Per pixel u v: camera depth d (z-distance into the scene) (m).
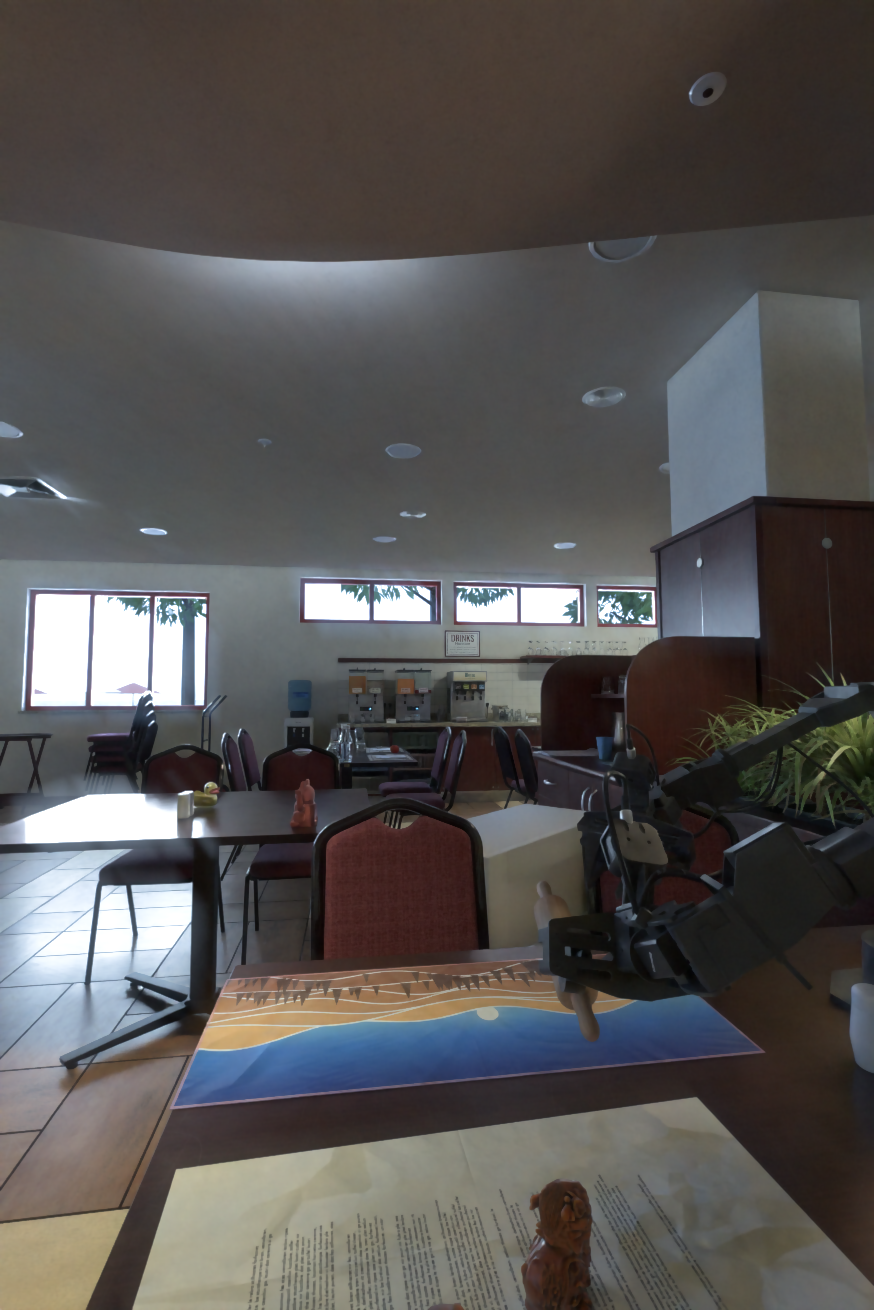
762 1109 0.628
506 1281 0.443
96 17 1.250
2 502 4.935
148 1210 0.506
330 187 1.668
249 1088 0.663
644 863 0.524
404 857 1.366
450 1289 0.437
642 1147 0.575
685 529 2.894
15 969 2.648
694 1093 0.653
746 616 2.339
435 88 1.398
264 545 6.346
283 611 7.333
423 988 0.890
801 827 1.482
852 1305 0.425
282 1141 0.585
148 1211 0.505
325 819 2.143
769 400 2.356
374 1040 0.755
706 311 2.523
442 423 3.543
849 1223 0.491
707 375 2.724
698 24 1.267
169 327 2.620
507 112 1.456
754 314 2.408
